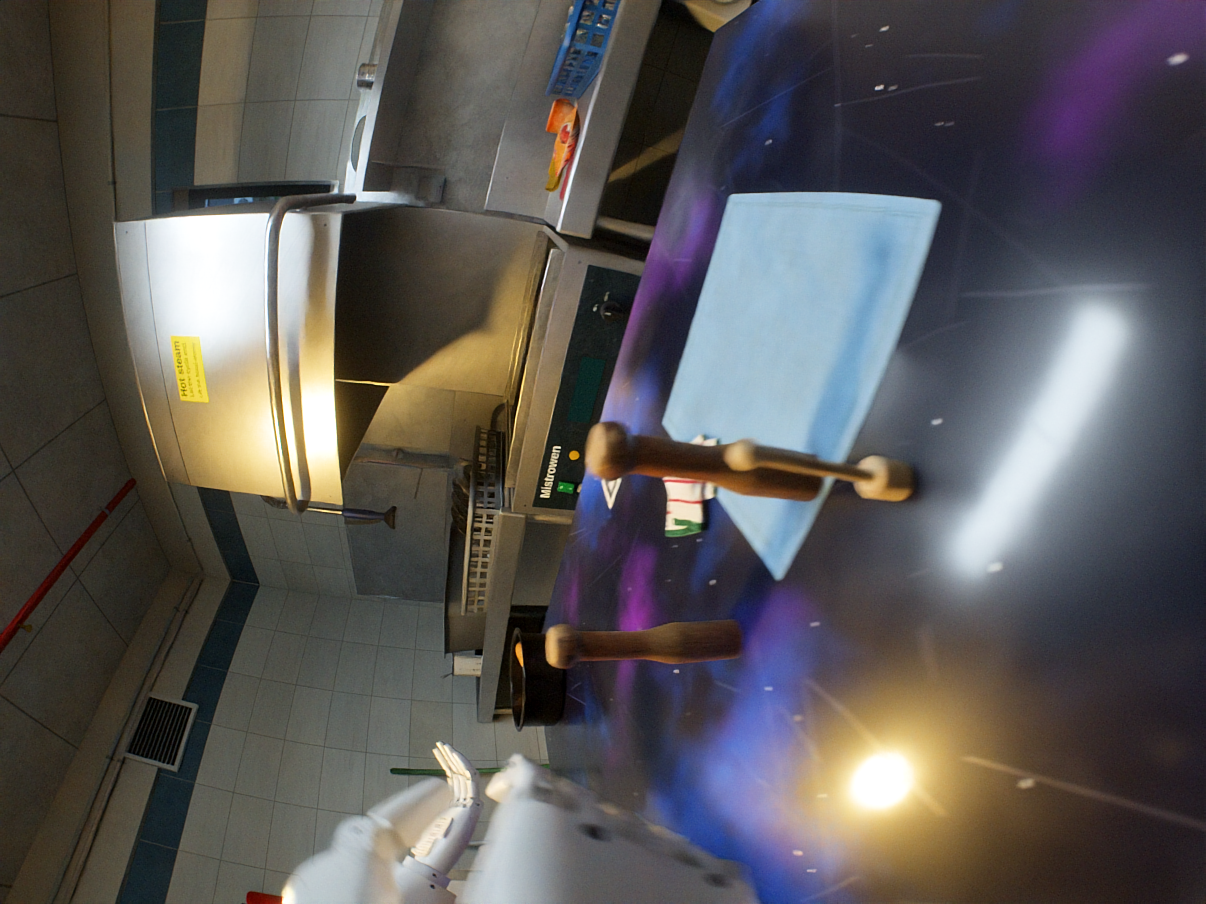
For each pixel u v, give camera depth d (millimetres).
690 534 408
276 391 700
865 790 170
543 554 1397
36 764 634
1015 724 107
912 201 172
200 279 574
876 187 197
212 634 1628
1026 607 117
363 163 845
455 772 441
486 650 1455
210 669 1483
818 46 218
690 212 454
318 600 2074
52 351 818
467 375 1536
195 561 1812
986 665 129
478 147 1111
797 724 235
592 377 911
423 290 1319
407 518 1923
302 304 676
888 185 187
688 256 455
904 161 172
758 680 282
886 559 197
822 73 221
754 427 325
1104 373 89
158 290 550
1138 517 77
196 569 1845
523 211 1259
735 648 305
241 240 564
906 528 186
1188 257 54
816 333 260
